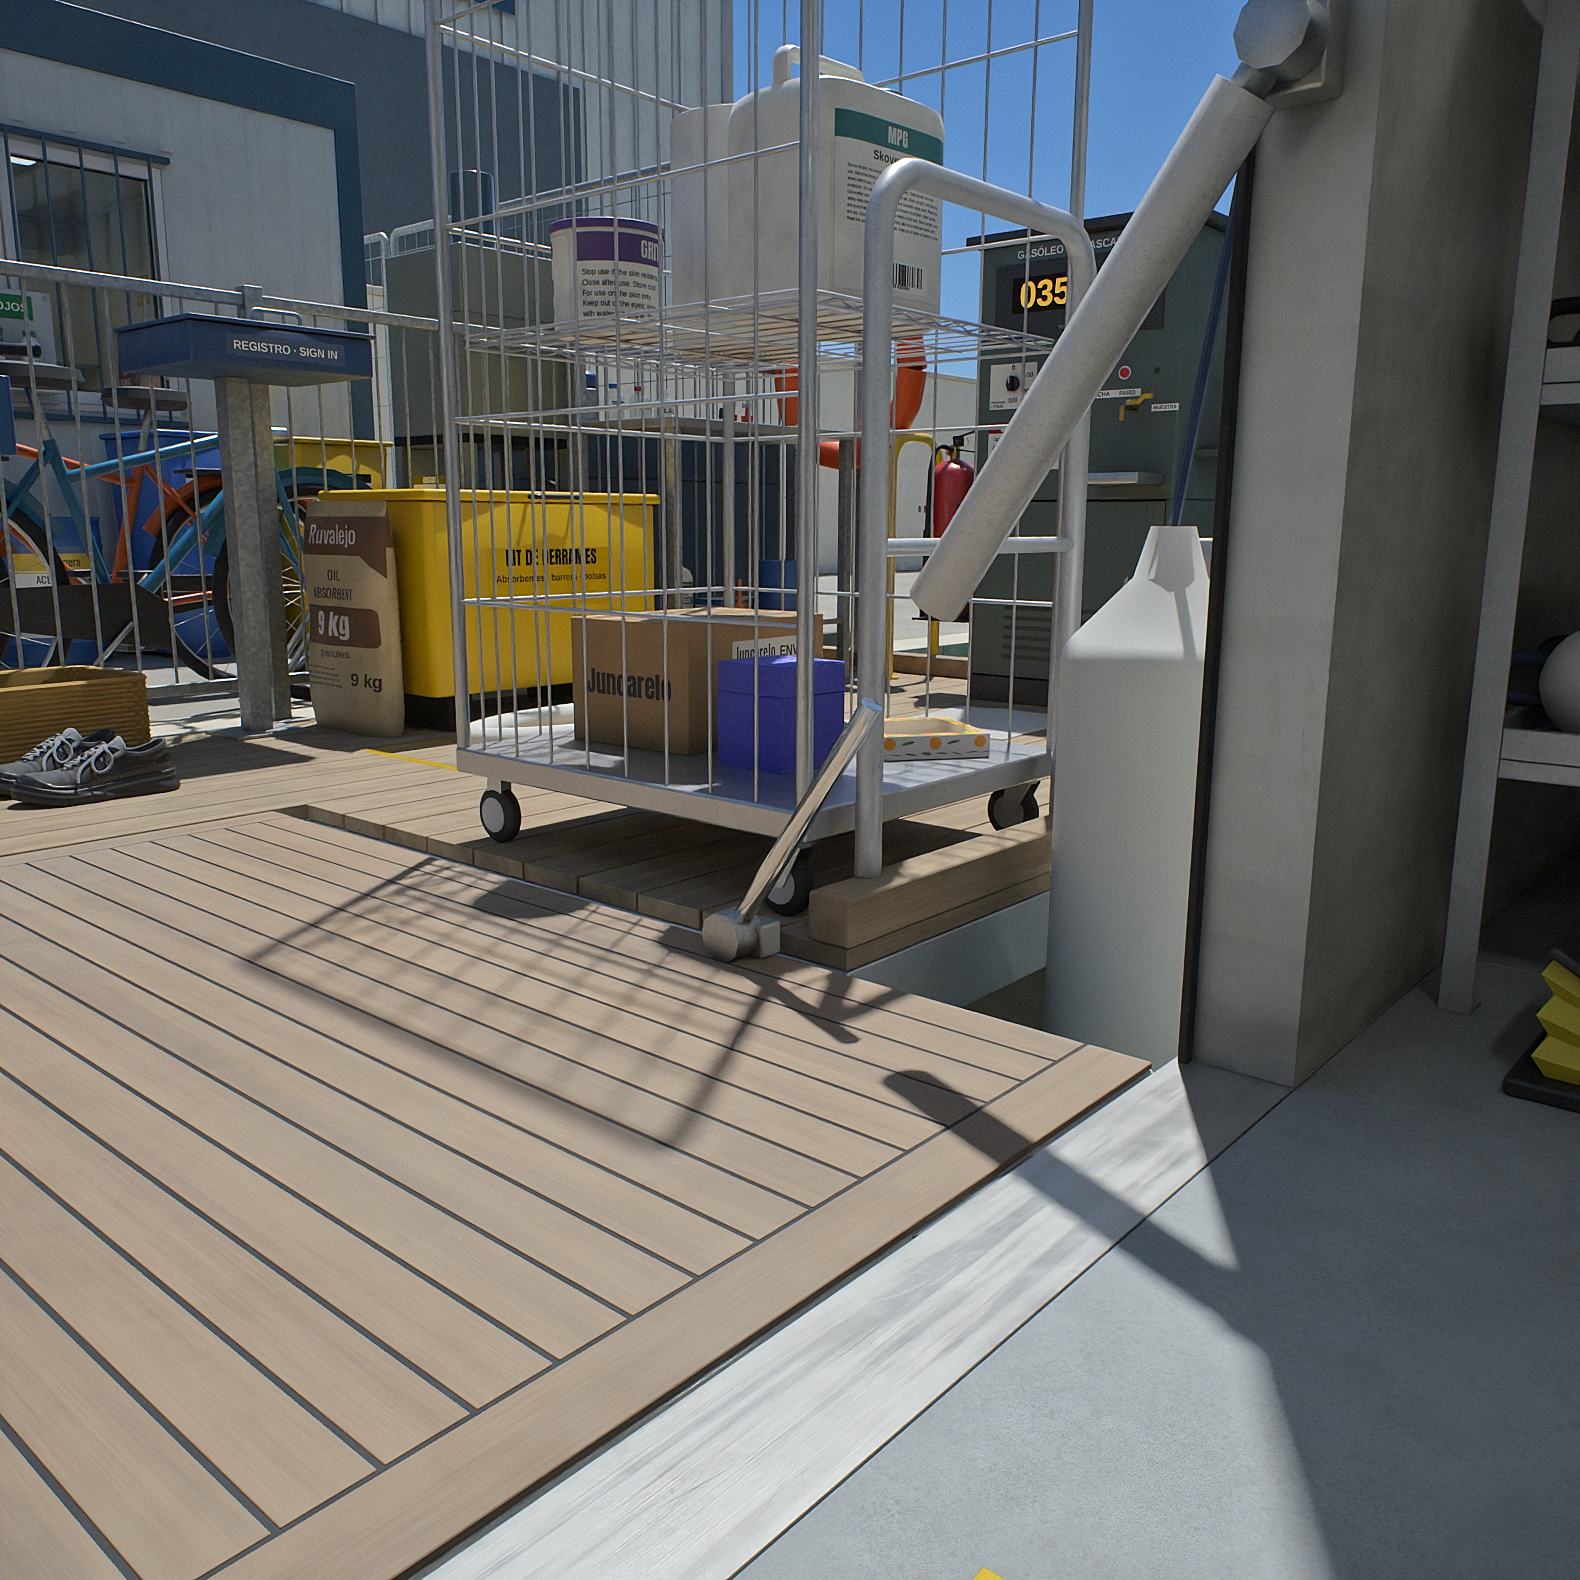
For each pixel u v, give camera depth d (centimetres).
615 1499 75.7
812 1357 88.7
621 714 229.5
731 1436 81.0
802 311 166.2
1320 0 110.9
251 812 252.8
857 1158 116.7
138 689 298.7
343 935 178.4
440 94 208.2
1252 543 126.0
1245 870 131.2
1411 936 157.8
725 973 164.2
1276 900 129.6
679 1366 87.8
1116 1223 105.8
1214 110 112.6
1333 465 120.1
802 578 172.7
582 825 244.3
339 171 604.6
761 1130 121.9
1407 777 147.6
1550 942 178.0
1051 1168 114.8
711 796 189.8
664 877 208.2
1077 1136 120.8
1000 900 201.9
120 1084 131.4
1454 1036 145.2
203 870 211.0
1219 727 130.8
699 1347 89.9
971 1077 133.8
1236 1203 109.3
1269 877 129.7
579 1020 148.5
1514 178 148.3
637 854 222.5
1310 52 109.6
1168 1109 126.5
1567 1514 75.1
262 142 577.4
